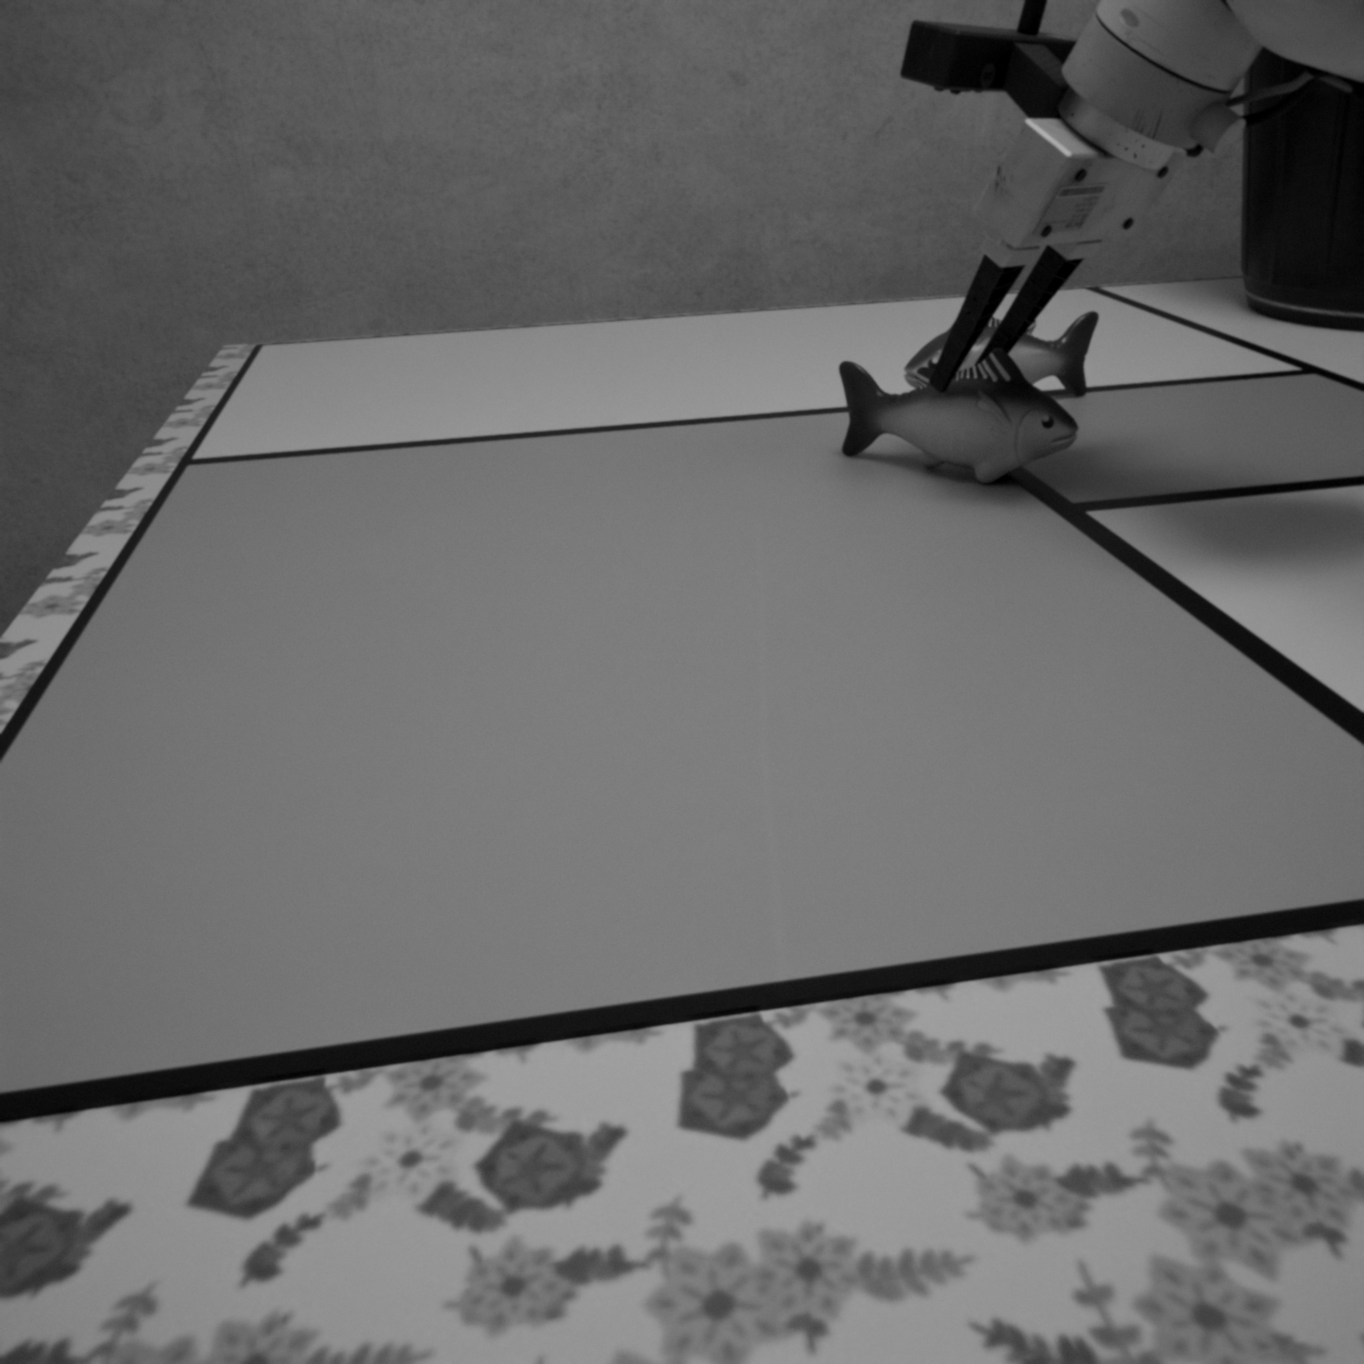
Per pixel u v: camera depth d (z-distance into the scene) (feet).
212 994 1.149
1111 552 2.035
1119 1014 1.094
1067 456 2.500
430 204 4.514
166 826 1.405
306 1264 0.897
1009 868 1.278
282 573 2.083
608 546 2.142
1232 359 3.166
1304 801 1.368
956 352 2.256
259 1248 0.911
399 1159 0.979
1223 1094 1.009
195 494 2.481
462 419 2.917
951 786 1.421
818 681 1.664
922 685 1.644
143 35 4.166
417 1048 1.077
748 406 2.930
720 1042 1.081
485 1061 1.071
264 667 1.763
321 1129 1.010
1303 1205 0.912
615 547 2.136
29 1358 0.840
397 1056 1.069
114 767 1.527
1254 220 3.526
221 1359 0.834
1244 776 1.418
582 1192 0.945
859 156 4.642
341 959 1.187
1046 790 1.406
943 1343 0.826
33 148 4.267
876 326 3.683
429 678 1.714
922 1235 0.900
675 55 4.410
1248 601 1.845
